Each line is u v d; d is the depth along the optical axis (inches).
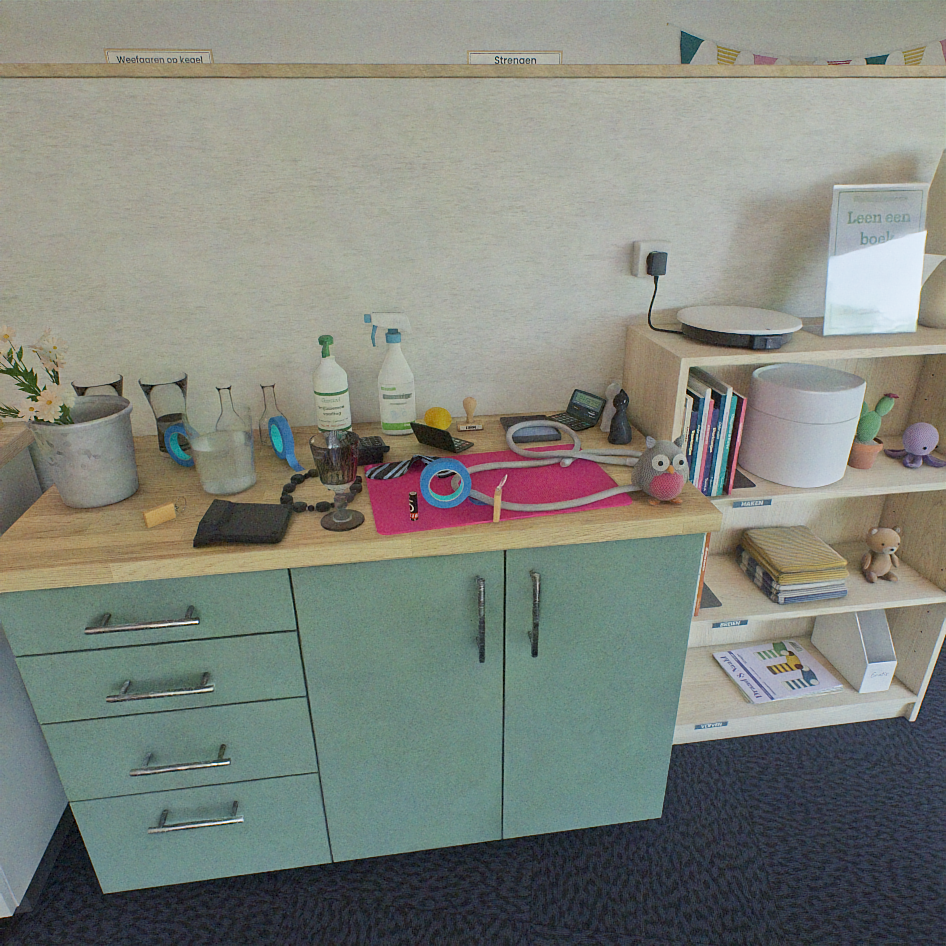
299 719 47.32
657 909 53.70
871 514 73.06
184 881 52.47
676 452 44.74
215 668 44.54
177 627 42.83
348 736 48.60
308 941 51.87
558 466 51.38
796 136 56.32
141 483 50.02
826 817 61.01
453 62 133.65
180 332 56.07
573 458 51.61
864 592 65.47
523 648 47.43
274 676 45.47
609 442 55.72
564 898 54.62
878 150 57.73
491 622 46.09
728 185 57.22
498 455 53.50
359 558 42.02
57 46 123.93
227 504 43.93
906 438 62.18
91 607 41.40
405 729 49.07
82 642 42.34
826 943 51.19
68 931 52.81
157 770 45.33
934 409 65.13
